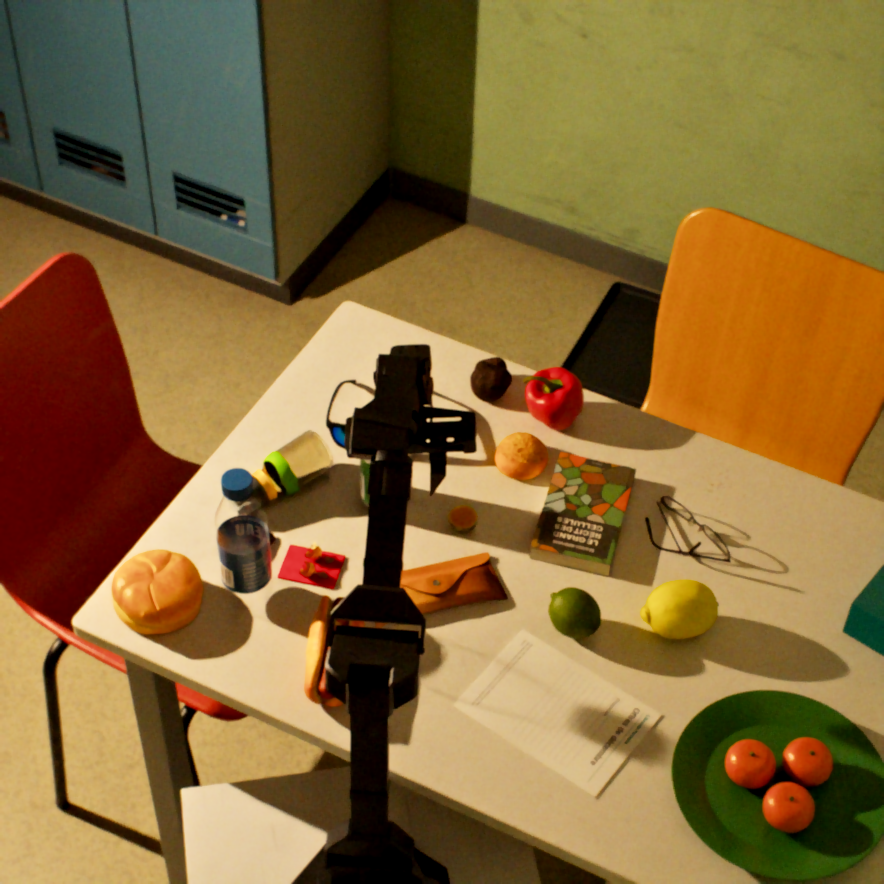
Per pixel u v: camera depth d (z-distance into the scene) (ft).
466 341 11.560
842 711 6.645
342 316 8.054
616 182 11.550
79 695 9.410
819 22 10.026
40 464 7.965
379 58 11.566
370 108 11.730
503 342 11.573
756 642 6.855
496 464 7.405
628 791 6.340
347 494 7.281
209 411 10.969
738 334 8.557
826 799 6.336
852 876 6.147
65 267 7.828
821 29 10.051
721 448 7.594
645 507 7.325
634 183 11.485
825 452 8.638
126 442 8.491
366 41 11.277
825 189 10.810
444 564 7.017
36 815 8.881
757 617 6.943
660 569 7.090
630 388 11.314
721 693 6.672
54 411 7.968
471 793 6.297
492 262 12.144
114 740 9.223
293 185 11.054
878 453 11.045
